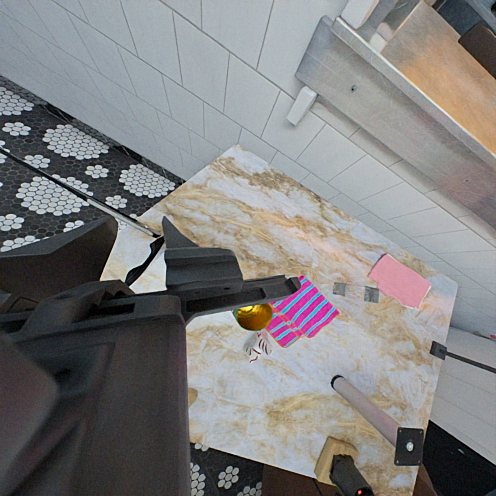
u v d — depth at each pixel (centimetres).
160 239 11.1
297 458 36.1
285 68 34.4
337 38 26.8
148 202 111.5
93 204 9.5
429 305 58.3
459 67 34.2
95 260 8.9
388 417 30.9
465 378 77.4
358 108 33.7
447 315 59.9
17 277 5.3
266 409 36.5
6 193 91.2
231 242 42.5
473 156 32.5
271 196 49.1
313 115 40.0
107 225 9.8
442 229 53.2
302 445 37.0
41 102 97.6
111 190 106.6
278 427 36.4
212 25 33.4
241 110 47.1
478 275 65.2
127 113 71.6
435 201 45.9
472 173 35.0
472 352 82.0
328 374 42.3
